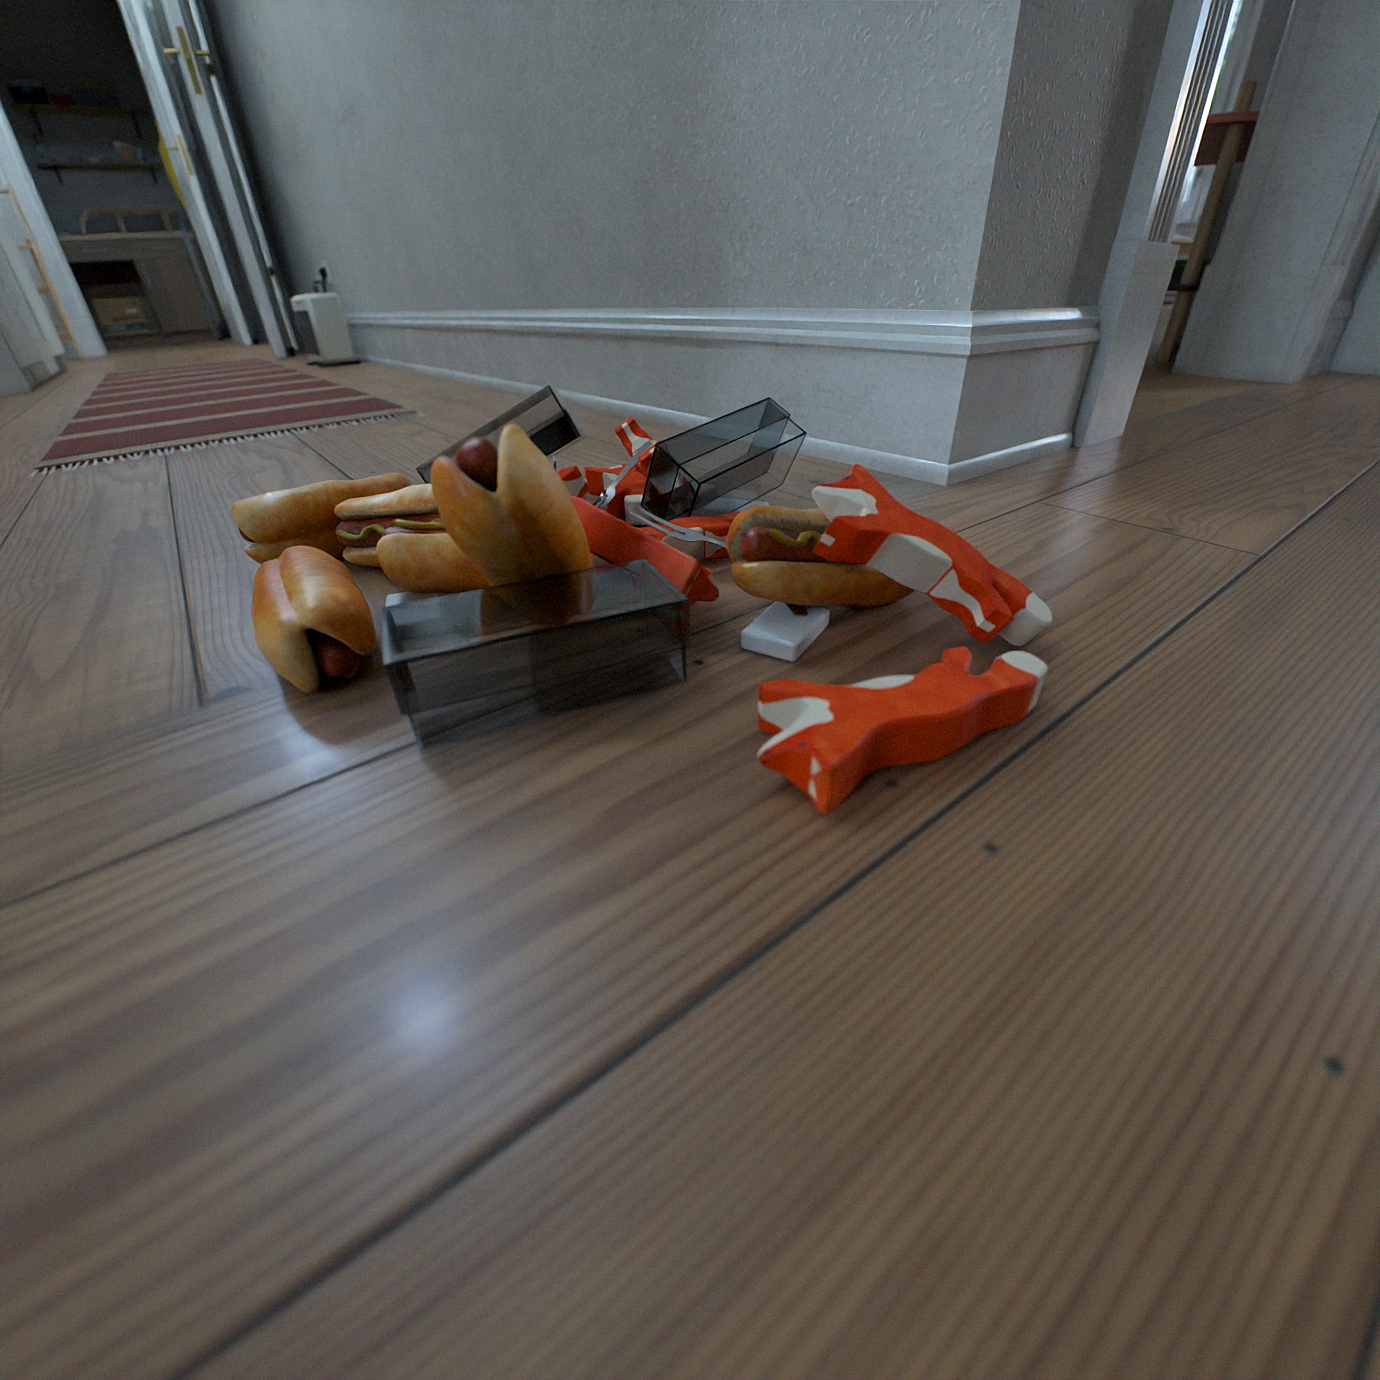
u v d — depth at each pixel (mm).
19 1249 144
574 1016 195
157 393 1759
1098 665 363
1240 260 1373
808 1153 161
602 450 884
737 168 772
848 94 630
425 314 1765
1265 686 340
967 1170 157
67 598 493
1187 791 272
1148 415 1044
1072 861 241
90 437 1146
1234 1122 162
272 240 3122
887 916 223
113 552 586
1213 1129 161
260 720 337
